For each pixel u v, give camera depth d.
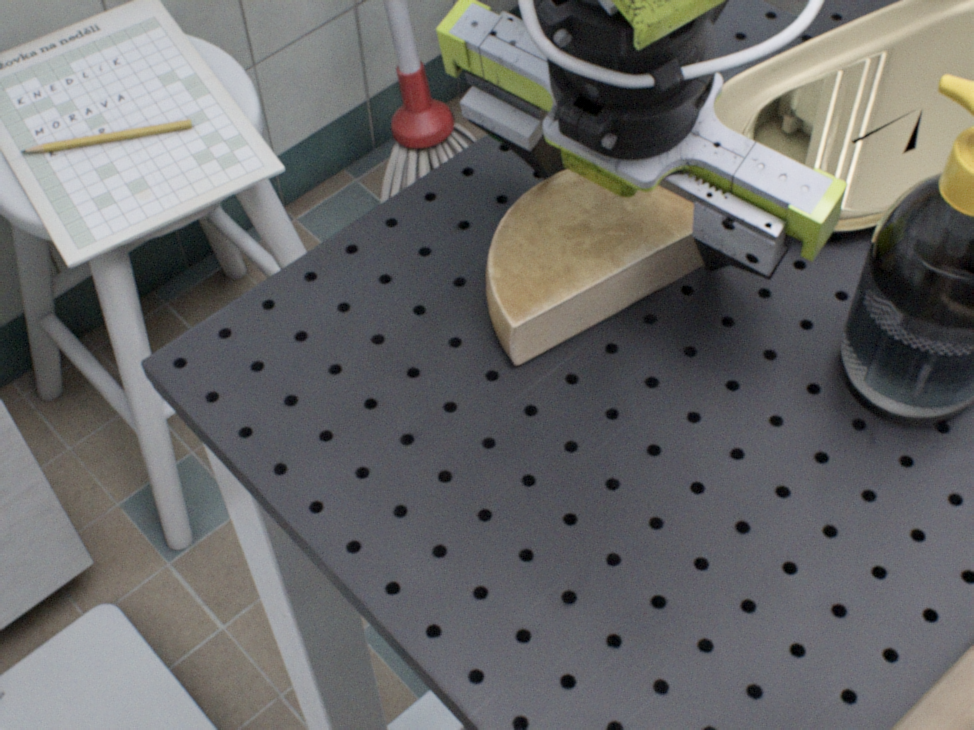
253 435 0.592
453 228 0.659
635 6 0.445
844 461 0.577
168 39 1.269
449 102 1.843
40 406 1.567
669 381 0.603
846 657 0.525
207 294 1.657
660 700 0.517
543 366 0.610
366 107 1.729
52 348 1.492
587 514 0.565
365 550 0.558
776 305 0.627
